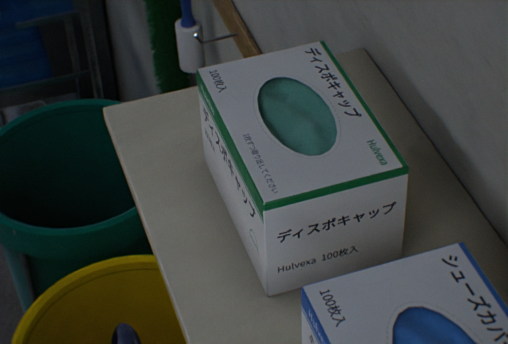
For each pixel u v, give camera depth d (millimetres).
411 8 1097
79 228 2412
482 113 995
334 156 935
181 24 2043
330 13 1353
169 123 1167
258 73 1029
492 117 976
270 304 967
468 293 811
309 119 981
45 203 2910
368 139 950
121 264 2335
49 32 3681
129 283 2372
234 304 969
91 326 2406
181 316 960
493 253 1004
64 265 2518
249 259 1010
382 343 778
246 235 997
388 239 976
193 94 1204
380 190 930
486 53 956
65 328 2351
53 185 2892
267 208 898
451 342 785
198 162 1117
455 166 1086
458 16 994
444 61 1049
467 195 1064
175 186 1090
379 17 1190
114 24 3568
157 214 1060
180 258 1014
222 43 2013
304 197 904
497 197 1007
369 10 1215
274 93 1017
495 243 1014
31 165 2810
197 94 1204
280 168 926
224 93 1008
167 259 1014
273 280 960
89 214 3007
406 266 834
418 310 806
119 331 1374
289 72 1029
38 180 2851
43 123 2763
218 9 1919
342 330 789
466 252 843
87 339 2421
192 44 2052
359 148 941
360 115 976
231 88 1013
